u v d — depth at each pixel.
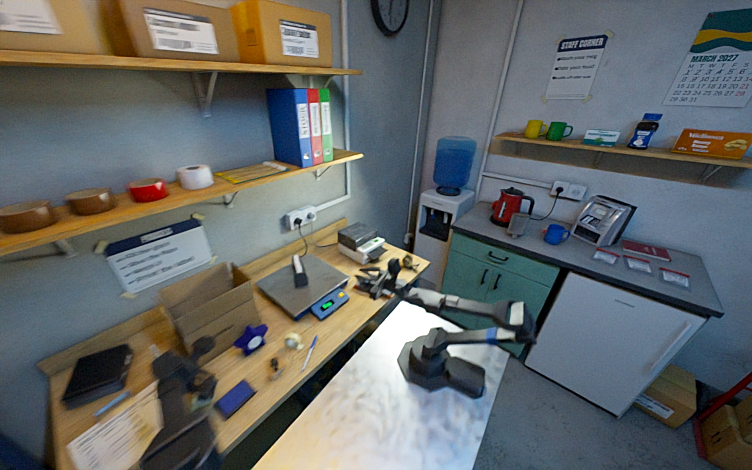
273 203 1.305
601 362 1.479
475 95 1.864
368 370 0.952
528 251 1.490
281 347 0.955
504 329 0.697
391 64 1.613
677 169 1.376
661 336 1.261
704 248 1.416
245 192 1.177
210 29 0.726
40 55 0.526
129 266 0.937
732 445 1.285
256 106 1.090
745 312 1.403
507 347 1.849
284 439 0.767
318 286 1.161
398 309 1.210
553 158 1.703
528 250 1.488
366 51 1.433
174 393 0.529
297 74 1.146
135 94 0.808
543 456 1.398
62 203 0.767
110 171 0.822
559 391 1.694
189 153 0.966
